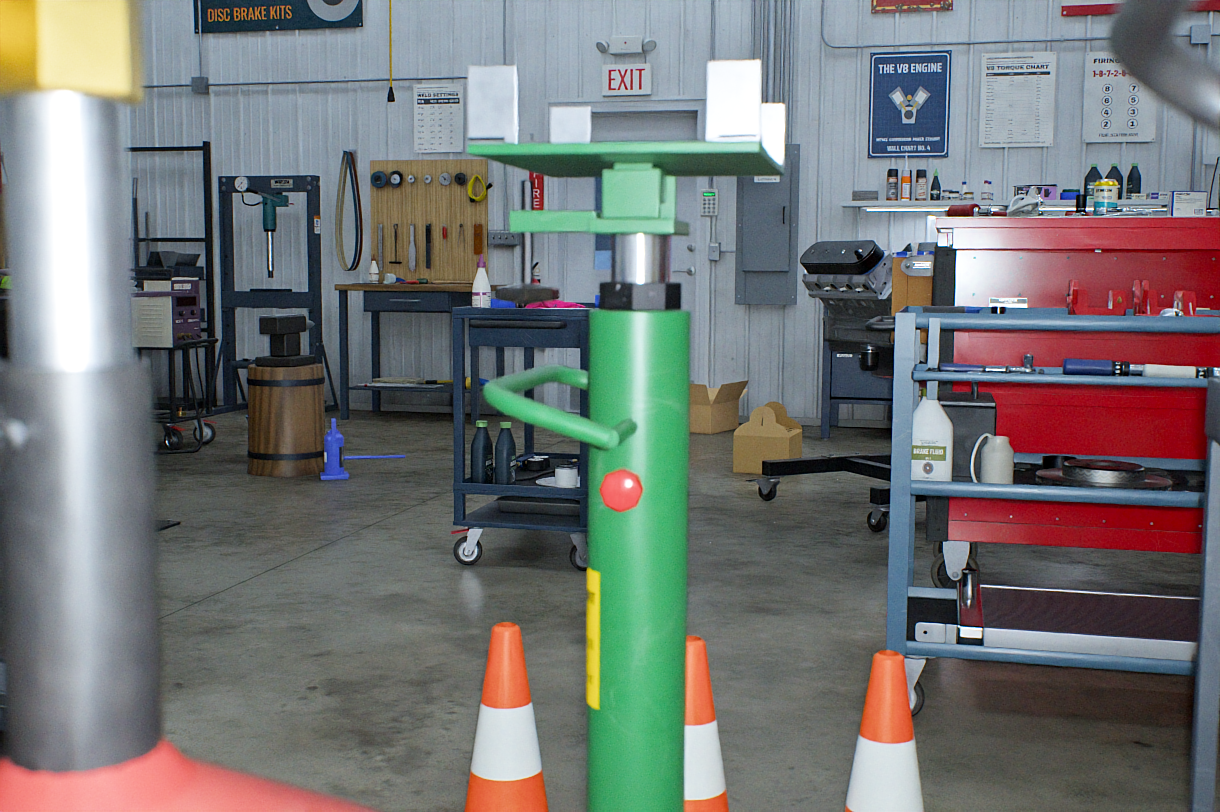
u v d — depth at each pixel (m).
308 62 9.446
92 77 0.590
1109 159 8.234
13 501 0.601
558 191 9.102
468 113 1.289
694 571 4.570
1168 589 4.355
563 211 1.433
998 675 3.422
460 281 9.082
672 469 1.423
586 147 1.270
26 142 0.590
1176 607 3.223
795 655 3.587
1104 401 4.012
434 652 3.593
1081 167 8.264
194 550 4.853
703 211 8.823
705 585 4.369
